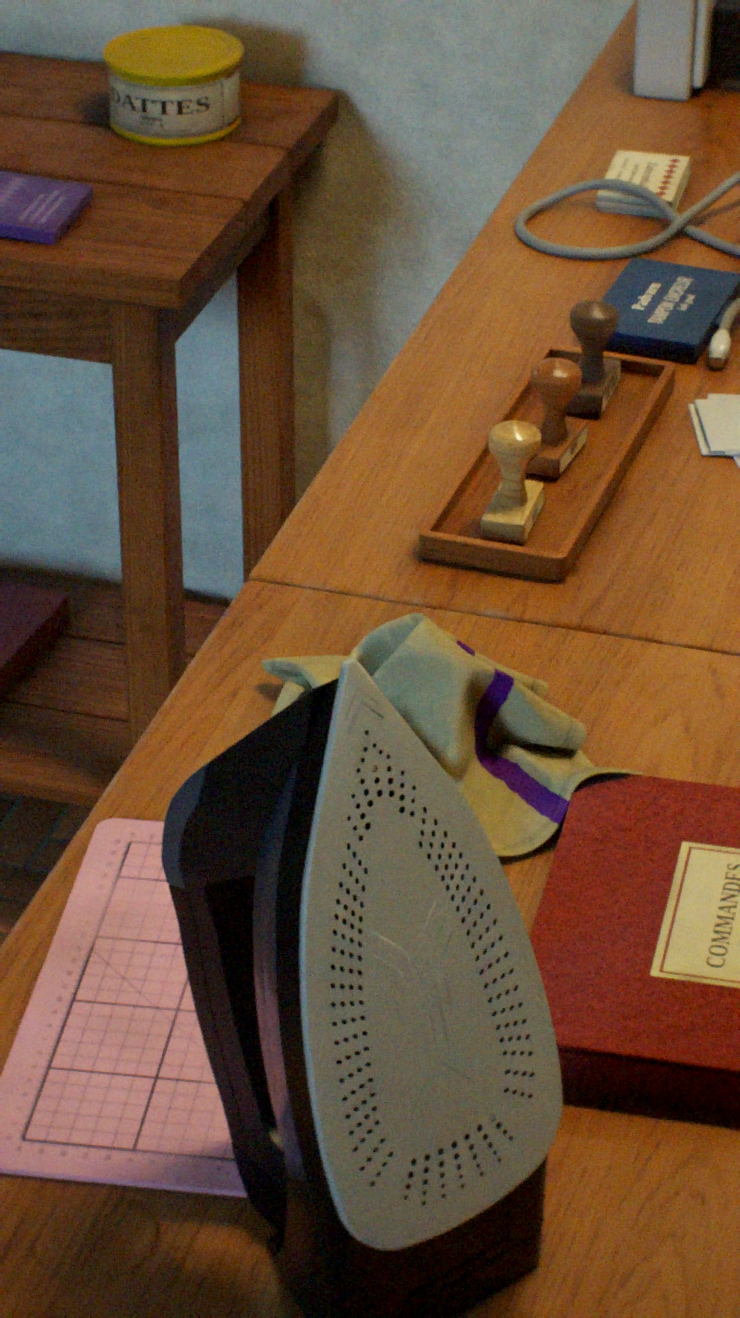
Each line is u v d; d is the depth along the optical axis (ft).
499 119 9.380
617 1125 4.480
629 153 7.512
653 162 7.464
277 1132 4.270
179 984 4.746
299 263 9.834
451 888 3.939
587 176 7.510
